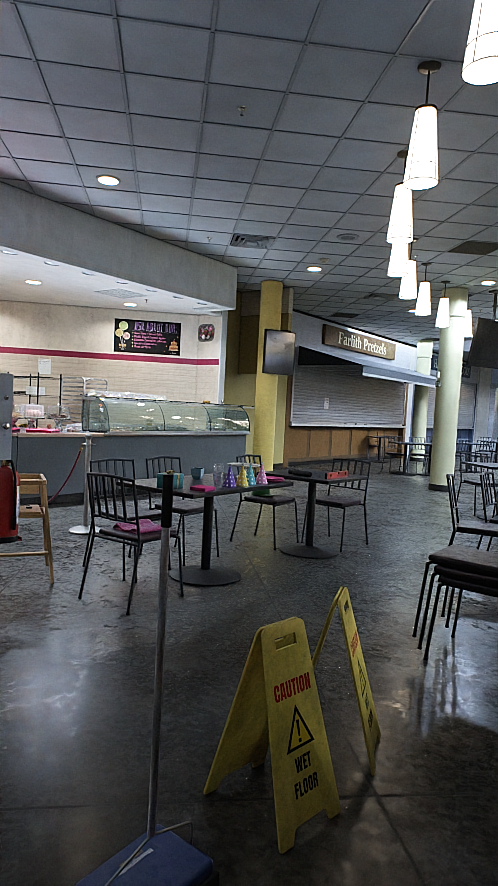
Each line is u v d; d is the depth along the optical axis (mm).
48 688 2719
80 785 2052
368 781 2156
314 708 1990
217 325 10912
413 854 1817
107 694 2688
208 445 9694
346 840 1857
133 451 8419
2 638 3255
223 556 5279
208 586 4372
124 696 2677
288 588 4425
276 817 1799
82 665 2968
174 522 6706
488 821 1985
